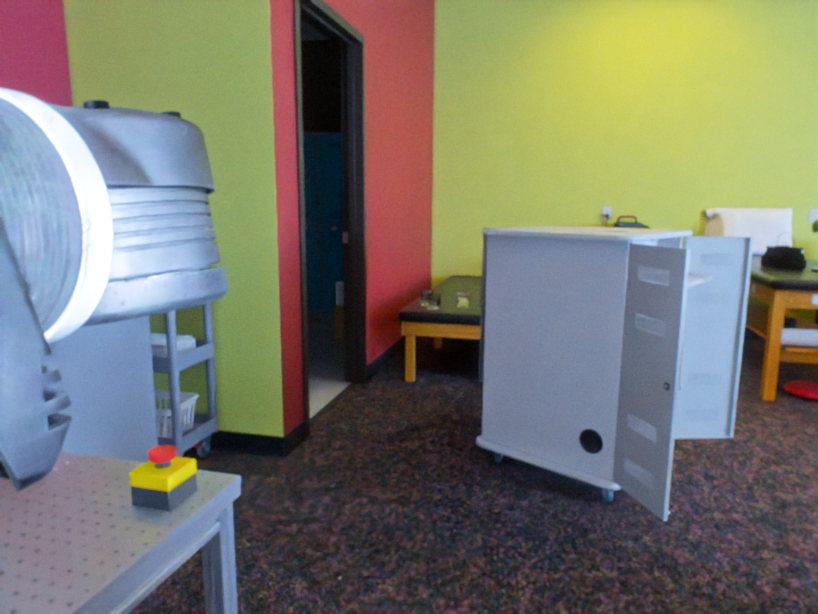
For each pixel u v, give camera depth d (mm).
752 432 3142
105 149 238
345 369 3959
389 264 4424
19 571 743
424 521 2241
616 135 5330
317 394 3713
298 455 2817
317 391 3772
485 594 1826
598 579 1903
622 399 2215
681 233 2443
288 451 2833
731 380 2708
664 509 2008
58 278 214
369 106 3792
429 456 2815
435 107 5665
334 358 4572
